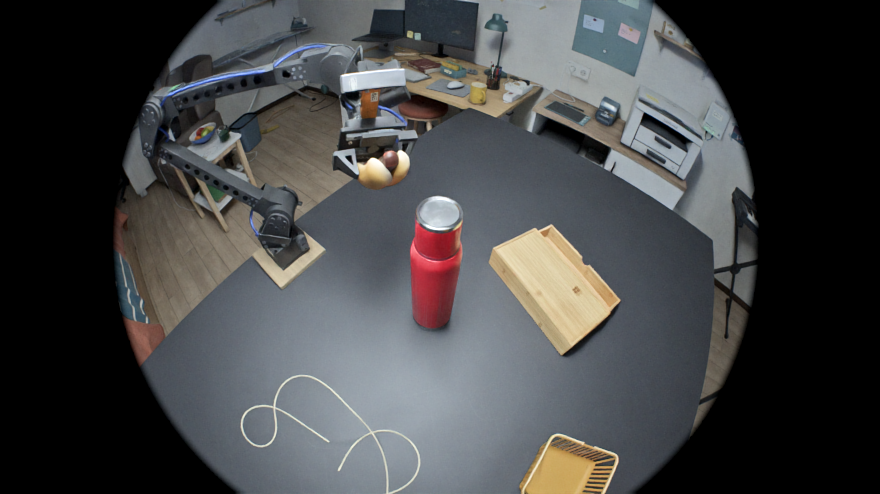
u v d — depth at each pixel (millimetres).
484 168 1047
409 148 475
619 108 1468
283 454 450
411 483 445
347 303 695
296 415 512
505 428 525
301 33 2693
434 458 482
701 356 592
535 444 499
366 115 452
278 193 629
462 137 1172
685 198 1554
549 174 1053
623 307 710
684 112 1146
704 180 1381
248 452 433
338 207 894
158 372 491
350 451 478
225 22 1862
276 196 621
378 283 736
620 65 1349
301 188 2078
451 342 648
